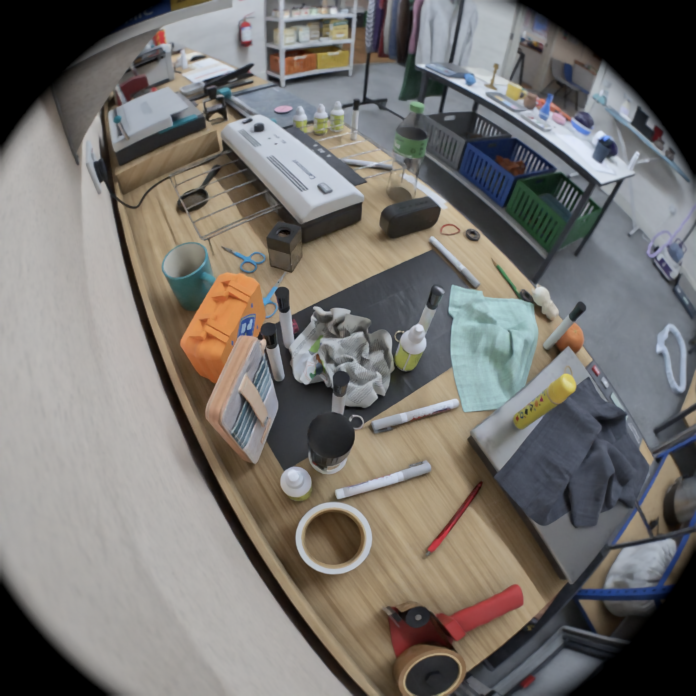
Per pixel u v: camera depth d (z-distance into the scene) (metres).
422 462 0.511
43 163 0.224
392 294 0.647
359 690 0.384
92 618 0.083
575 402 0.498
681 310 1.904
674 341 1.746
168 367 0.512
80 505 0.130
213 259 0.672
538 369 0.595
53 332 0.184
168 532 0.226
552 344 0.593
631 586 0.800
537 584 0.426
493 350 0.586
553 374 0.540
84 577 0.098
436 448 0.527
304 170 0.668
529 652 0.981
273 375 0.551
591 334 1.698
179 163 0.817
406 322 0.622
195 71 1.288
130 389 0.330
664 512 1.102
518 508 0.468
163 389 0.513
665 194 1.856
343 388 0.424
